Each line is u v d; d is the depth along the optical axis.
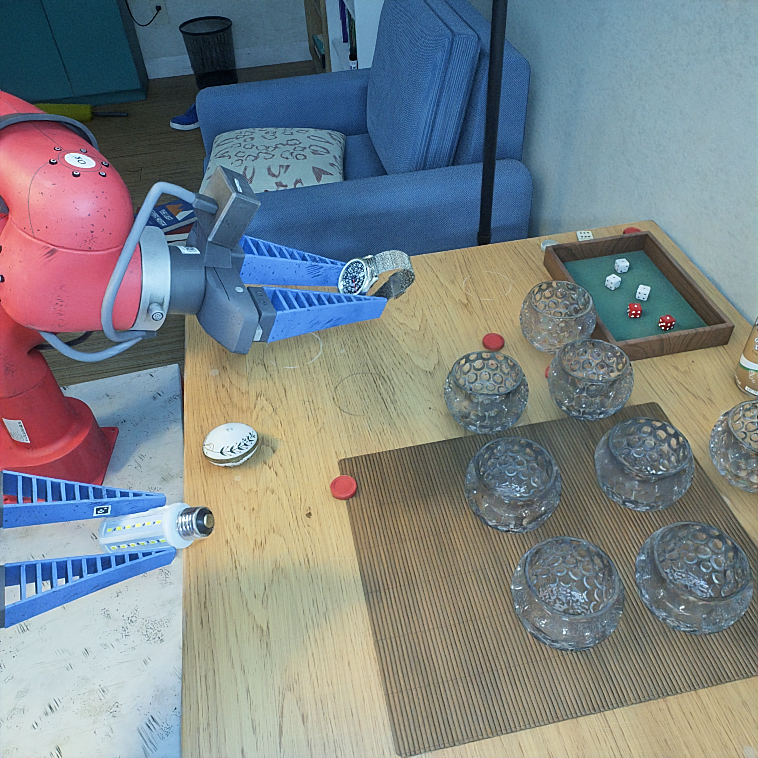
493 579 0.696
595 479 0.779
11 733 0.711
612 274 1.026
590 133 1.403
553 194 1.639
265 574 0.715
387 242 1.643
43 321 0.465
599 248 1.076
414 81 1.599
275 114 2.078
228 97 2.034
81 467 0.911
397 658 0.642
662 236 1.126
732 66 0.957
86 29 3.196
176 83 3.662
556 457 0.804
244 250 0.598
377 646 0.652
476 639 0.652
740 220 0.995
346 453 0.827
